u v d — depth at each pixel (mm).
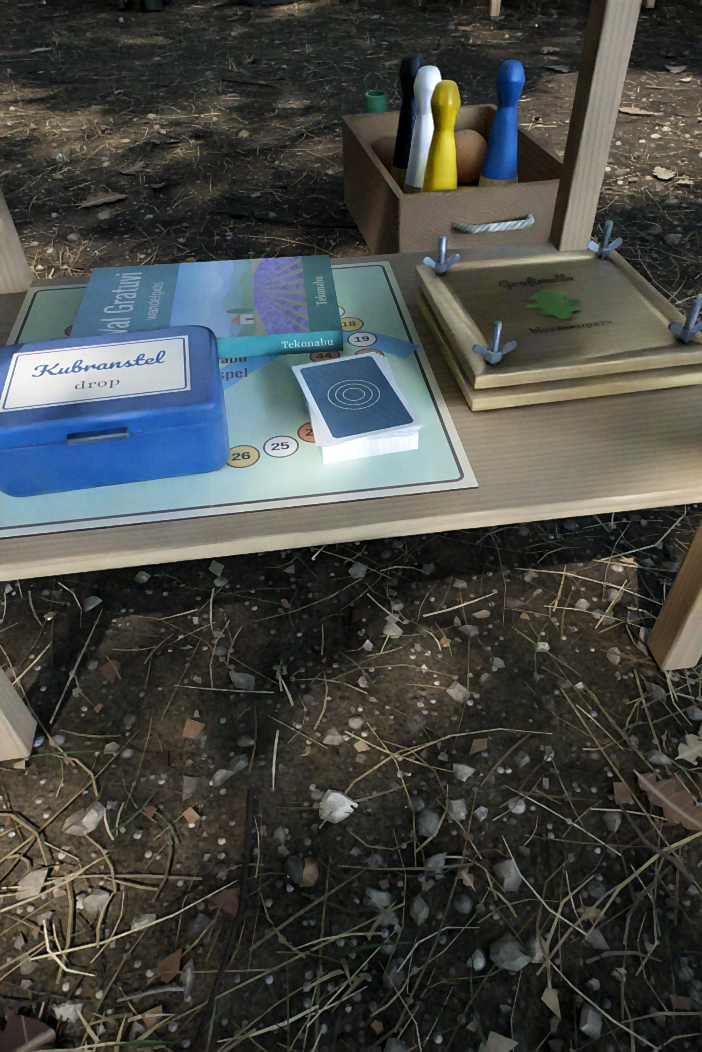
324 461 415
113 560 372
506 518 393
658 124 1479
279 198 1230
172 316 513
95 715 513
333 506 392
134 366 402
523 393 446
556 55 1952
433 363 496
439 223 893
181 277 557
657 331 465
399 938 410
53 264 1055
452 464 414
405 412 427
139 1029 376
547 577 601
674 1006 379
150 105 1661
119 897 427
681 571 481
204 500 395
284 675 535
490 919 416
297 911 420
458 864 432
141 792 472
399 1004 387
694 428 438
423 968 393
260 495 397
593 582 597
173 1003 388
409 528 387
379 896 422
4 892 429
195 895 427
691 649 509
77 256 1070
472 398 443
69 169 1352
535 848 444
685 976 394
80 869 432
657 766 482
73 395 382
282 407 458
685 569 476
